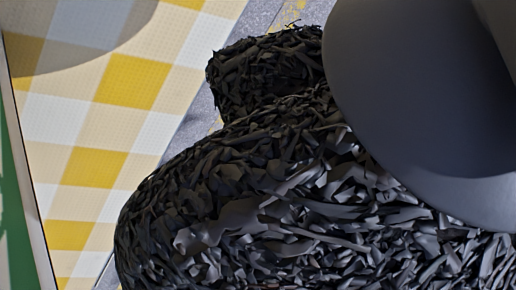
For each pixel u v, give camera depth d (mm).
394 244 78
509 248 85
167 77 223
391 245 78
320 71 111
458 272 82
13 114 147
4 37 186
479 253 82
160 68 219
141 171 258
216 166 81
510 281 87
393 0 62
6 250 112
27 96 207
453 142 55
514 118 55
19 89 204
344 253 77
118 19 197
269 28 1194
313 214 75
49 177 241
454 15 59
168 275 86
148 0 195
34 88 206
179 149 1376
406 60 58
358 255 78
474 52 56
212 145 84
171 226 82
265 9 1156
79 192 255
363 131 60
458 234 79
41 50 195
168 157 1384
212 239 78
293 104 84
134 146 245
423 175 57
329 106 78
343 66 62
